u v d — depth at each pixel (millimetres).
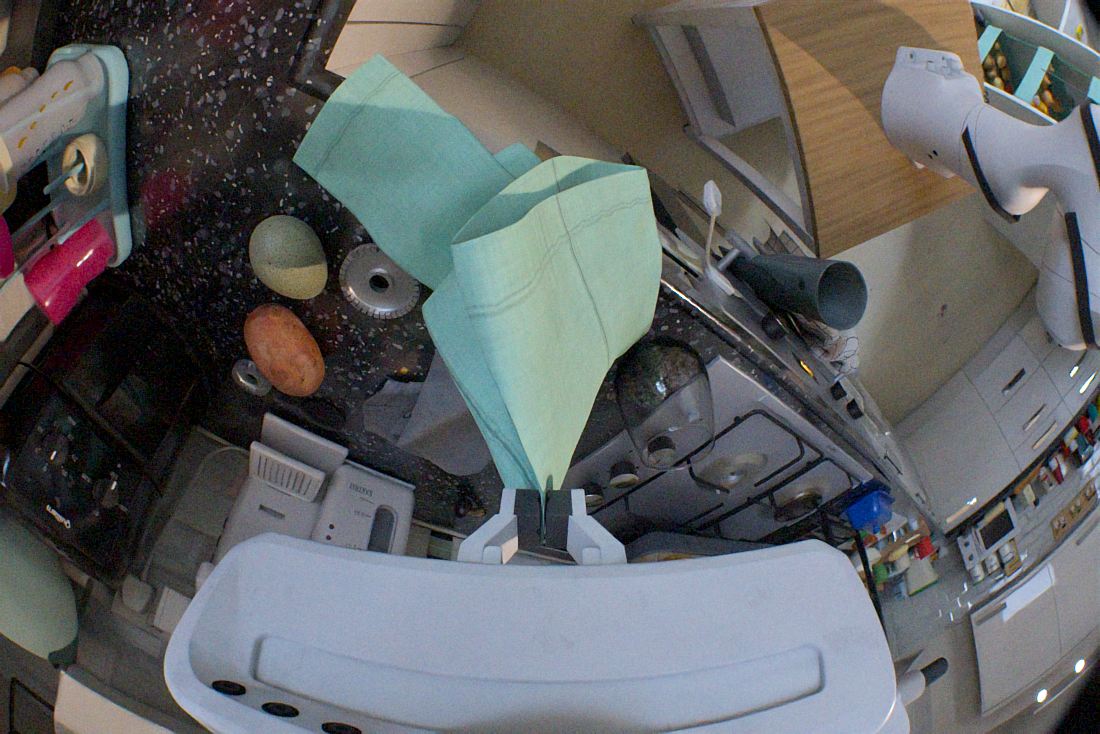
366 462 558
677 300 351
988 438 1239
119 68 181
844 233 472
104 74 177
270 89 234
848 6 262
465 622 88
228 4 181
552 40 898
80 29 144
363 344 403
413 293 340
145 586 329
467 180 275
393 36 401
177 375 368
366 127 257
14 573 120
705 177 1127
